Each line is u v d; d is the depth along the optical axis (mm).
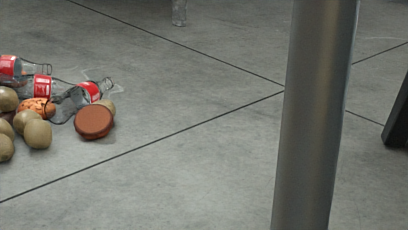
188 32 1800
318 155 250
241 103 1422
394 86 1535
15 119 1241
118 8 1957
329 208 267
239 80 1529
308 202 257
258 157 1222
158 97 1431
